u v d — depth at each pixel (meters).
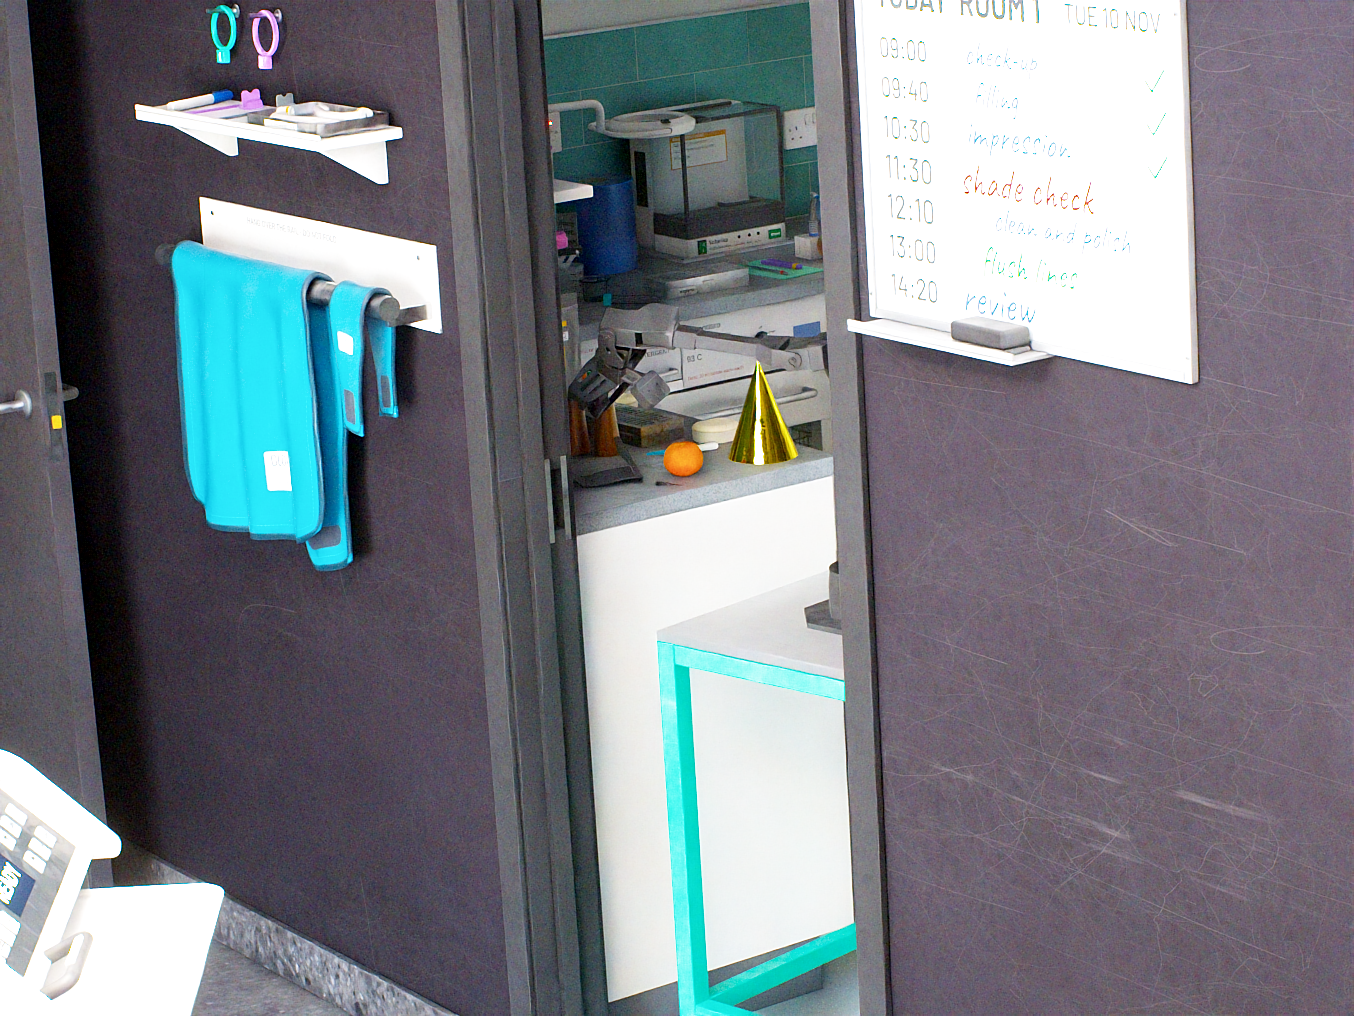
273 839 6.470
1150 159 4.269
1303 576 4.204
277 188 6.006
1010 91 4.450
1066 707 4.603
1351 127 4.002
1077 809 4.623
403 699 5.986
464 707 5.829
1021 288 4.506
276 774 6.411
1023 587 4.628
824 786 6.249
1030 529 4.595
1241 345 4.216
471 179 5.495
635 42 8.004
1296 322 4.134
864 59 4.668
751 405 6.129
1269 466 4.216
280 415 5.938
